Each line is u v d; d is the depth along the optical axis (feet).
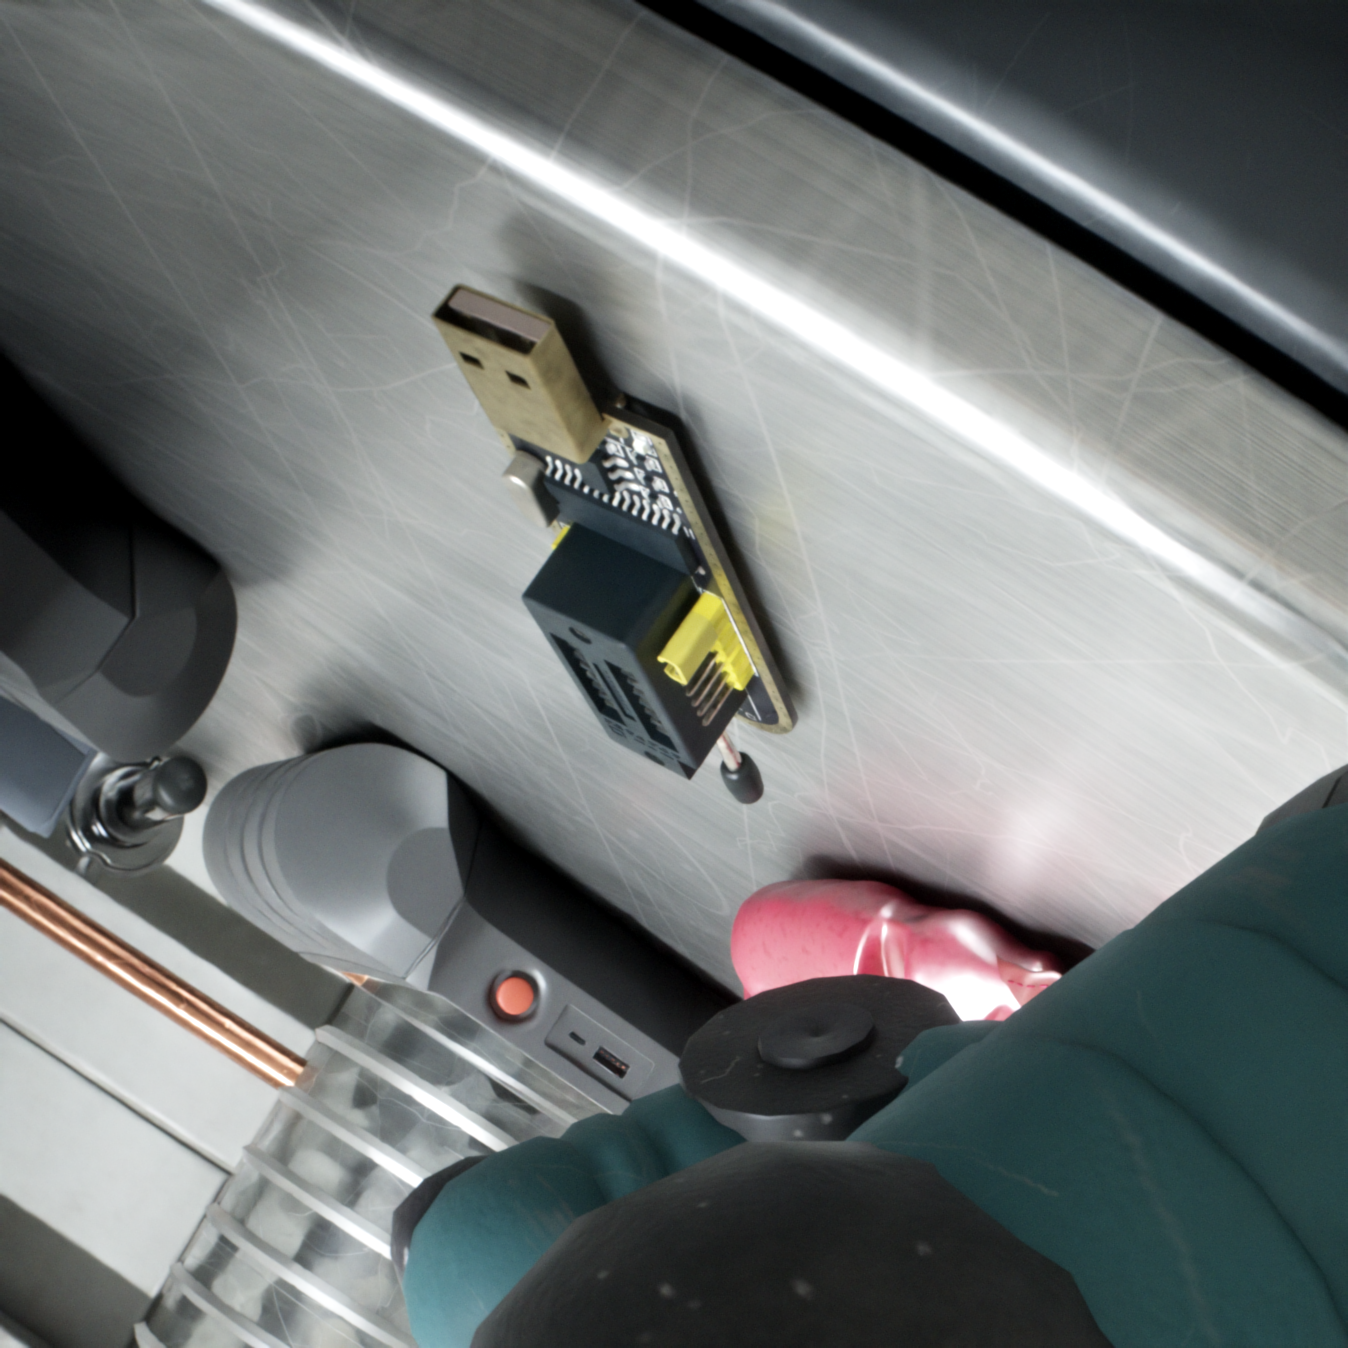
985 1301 0.179
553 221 0.552
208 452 0.954
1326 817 0.228
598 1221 0.191
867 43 0.549
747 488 0.659
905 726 0.789
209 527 1.092
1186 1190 0.194
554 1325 0.181
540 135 0.535
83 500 1.103
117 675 1.101
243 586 1.179
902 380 0.550
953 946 0.929
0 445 1.024
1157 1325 0.188
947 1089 0.206
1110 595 0.591
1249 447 0.559
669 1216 0.185
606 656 0.738
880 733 0.812
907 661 0.726
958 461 0.564
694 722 0.790
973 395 0.550
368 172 0.579
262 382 0.814
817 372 0.559
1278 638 0.565
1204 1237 0.192
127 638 1.095
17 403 1.065
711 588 0.730
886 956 0.962
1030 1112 0.197
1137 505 0.555
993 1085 0.203
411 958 1.333
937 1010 0.351
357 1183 2.031
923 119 0.560
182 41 0.552
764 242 0.542
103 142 0.655
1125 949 0.219
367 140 0.559
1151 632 0.599
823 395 0.569
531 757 1.178
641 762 1.054
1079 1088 0.199
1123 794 0.730
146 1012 2.463
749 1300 0.175
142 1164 2.447
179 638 1.130
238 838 1.431
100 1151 2.439
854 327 0.546
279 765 1.436
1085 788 0.745
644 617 0.720
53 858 2.458
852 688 0.782
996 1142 0.195
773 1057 0.343
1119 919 0.862
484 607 0.949
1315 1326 0.196
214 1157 2.470
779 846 1.057
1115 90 0.556
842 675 0.775
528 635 0.952
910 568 0.650
